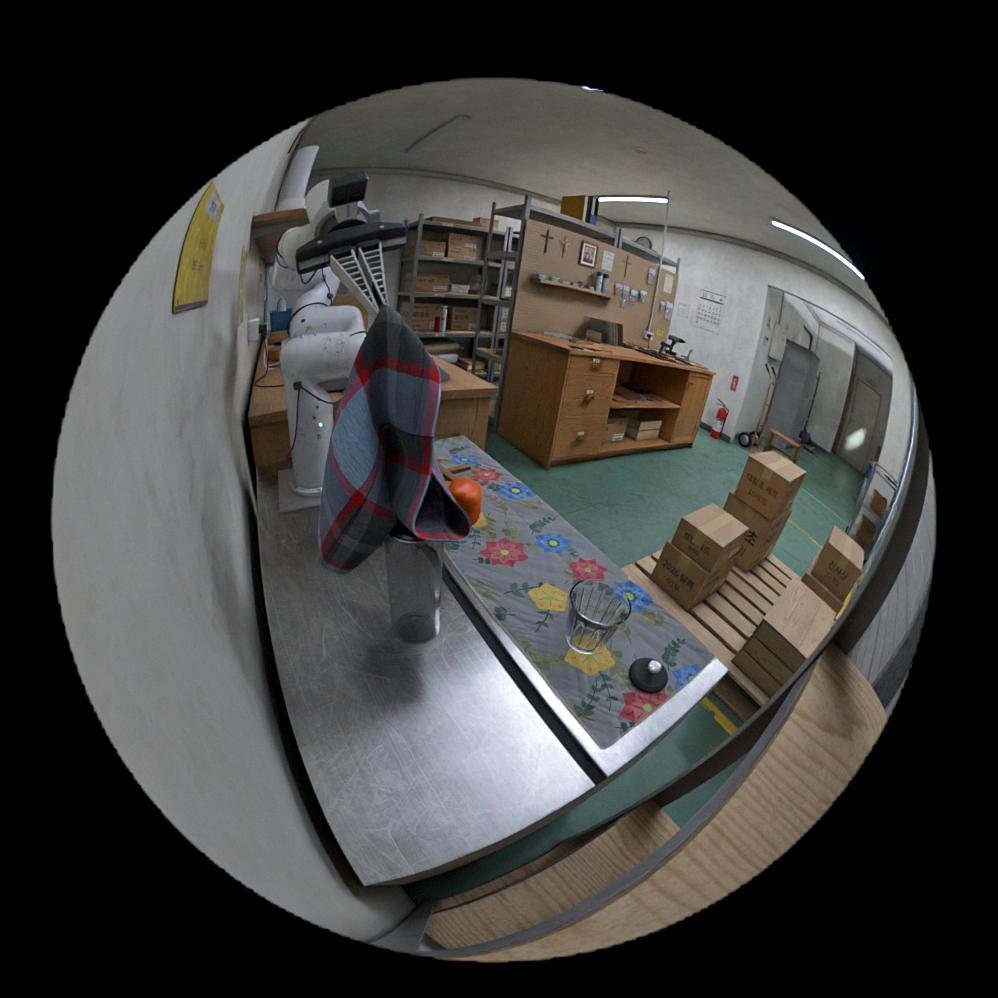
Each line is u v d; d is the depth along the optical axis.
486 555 0.651
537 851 0.756
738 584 1.622
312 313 0.625
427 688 0.429
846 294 1.870
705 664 0.489
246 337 0.965
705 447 3.754
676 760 1.012
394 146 2.018
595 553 0.688
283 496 0.707
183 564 0.229
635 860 0.371
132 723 0.072
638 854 0.381
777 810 0.114
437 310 3.812
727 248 3.129
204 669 0.209
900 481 1.498
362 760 0.336
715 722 1.133
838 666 0.206
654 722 0.409
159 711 0.109
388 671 0.441
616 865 0.368
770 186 0.949
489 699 0.428
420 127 1.601
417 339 0.332
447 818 0.296
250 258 0.818
